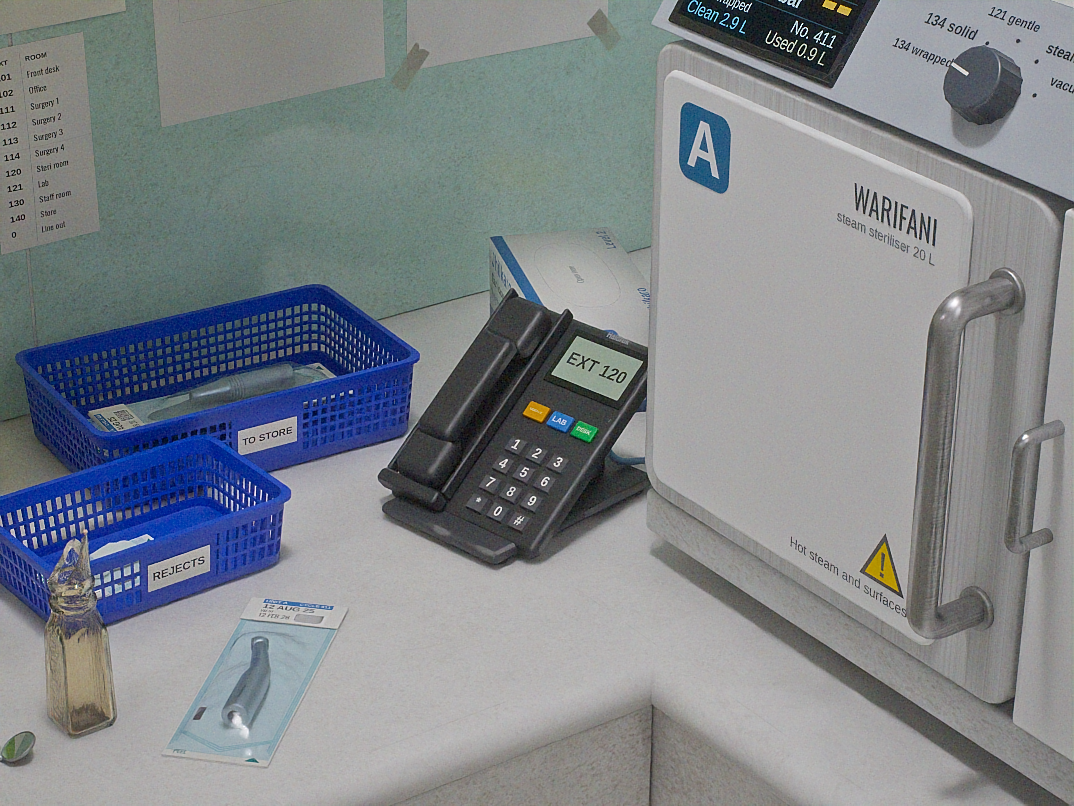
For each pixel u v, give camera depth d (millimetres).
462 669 1739
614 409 1893
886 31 1551
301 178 2153
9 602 1815
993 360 1504
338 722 1680
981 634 1575
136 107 2037
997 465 1524
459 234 2272
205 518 1924
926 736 1669
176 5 2023
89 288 2072
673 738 1774
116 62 2012
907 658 1652
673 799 1794
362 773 1631
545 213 2320
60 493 1859
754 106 1624
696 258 1712
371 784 1630
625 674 1739
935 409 1472
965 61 1474
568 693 1716
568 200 2330
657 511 1848
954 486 1561
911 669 1650
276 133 2122
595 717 1723
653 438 1809
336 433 2011
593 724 1728
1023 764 1582
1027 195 1448
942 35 1520
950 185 1498
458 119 2225
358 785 1626
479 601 1821
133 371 2126
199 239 2116
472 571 1859
